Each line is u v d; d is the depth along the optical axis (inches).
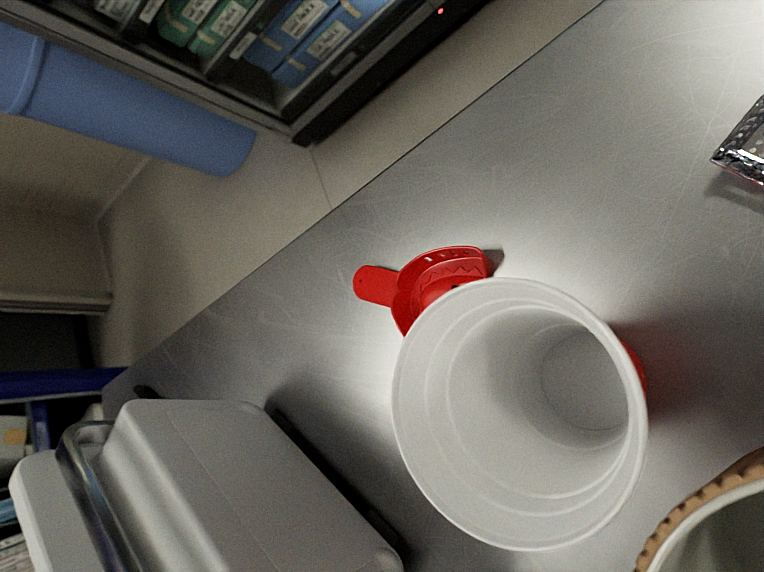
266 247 70.63
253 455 11.68
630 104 8.54
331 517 10.85
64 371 58.32
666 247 8.04
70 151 91.27
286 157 68.90
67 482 9.51
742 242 7.38
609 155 8.72
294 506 10.56
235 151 73.50
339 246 13.09
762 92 7.33
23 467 10.24
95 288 103.77
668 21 8.23
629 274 8.38
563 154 9.27
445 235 10.90
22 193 99.28
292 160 67.97
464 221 10.60
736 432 7.29
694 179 7.84
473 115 10.62
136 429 10.46
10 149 87.04
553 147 9.40
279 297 14.63
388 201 12.06
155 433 10.58
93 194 105.45
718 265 7.56
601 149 8.82
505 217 9.97
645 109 8.38
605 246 8.67
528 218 9.65
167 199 91.65
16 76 51.80
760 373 7.14
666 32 8.24
